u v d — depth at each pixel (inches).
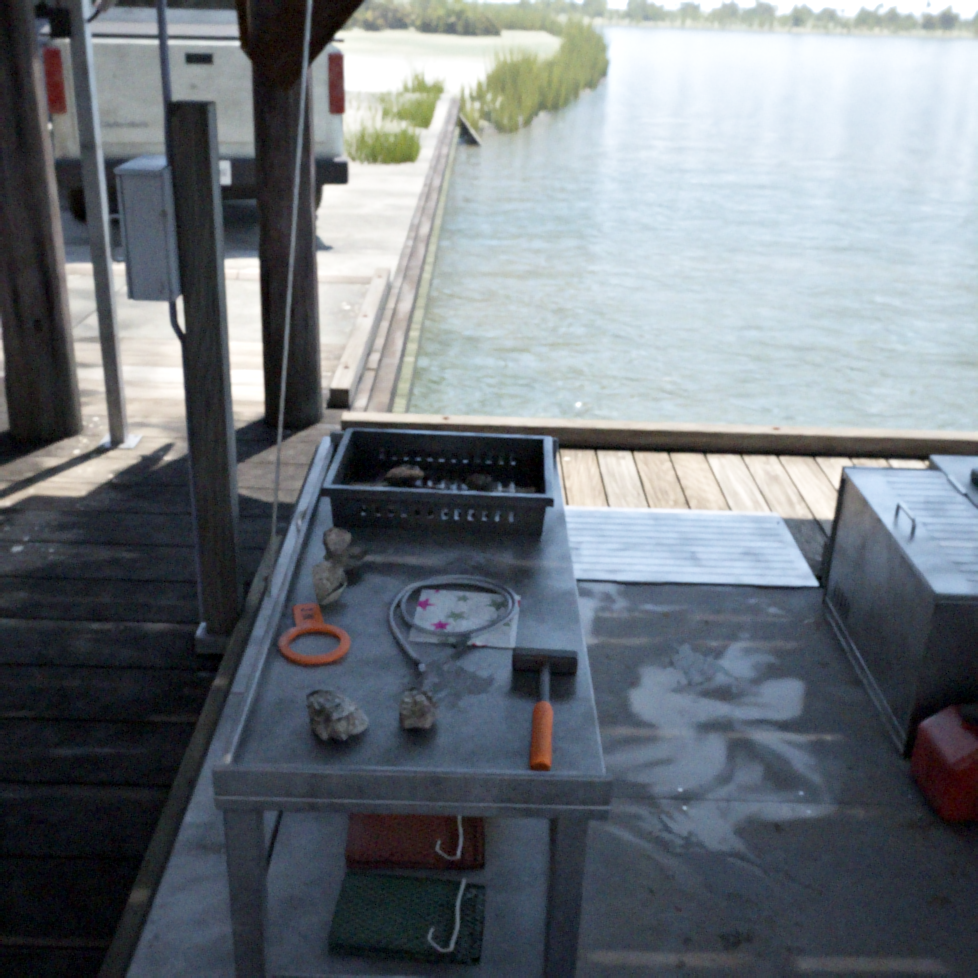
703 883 93.82
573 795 52.59
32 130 160.98
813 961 86.58
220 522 118.26
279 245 174.96
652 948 87.24
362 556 73.27
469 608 69.26
